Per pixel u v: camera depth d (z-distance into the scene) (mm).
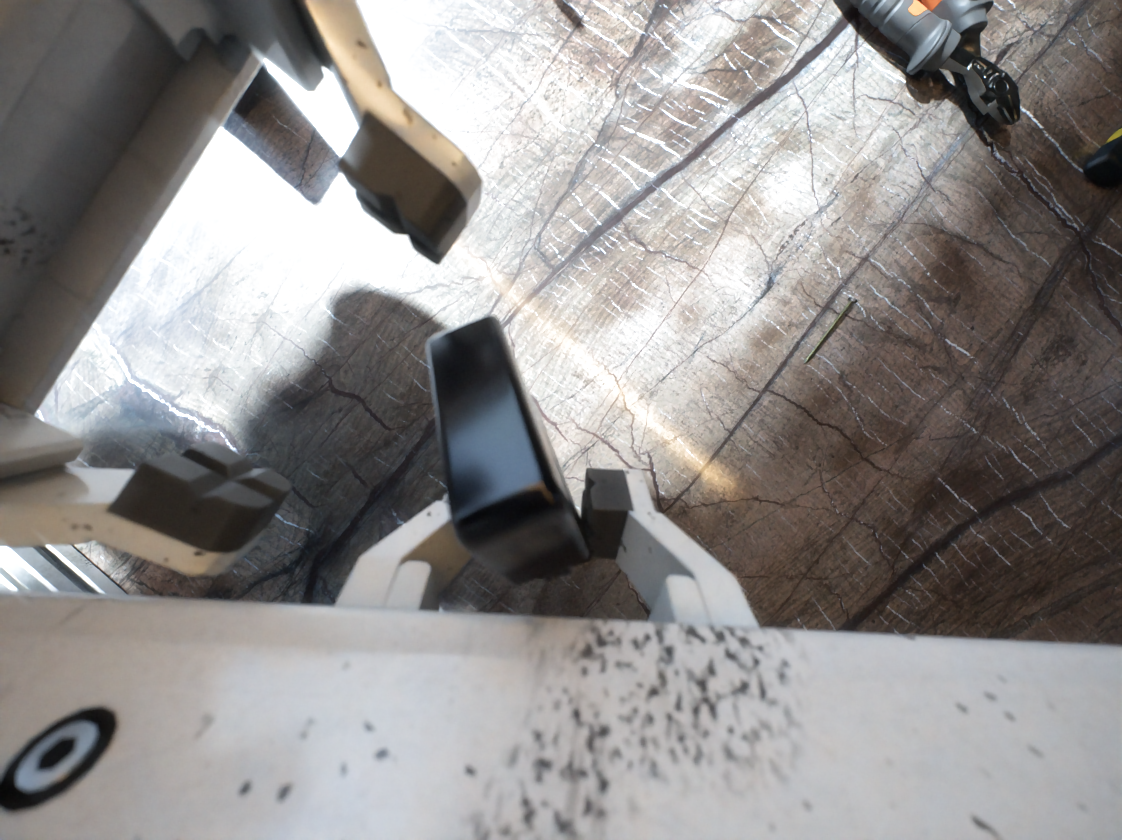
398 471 282
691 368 283
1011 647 53
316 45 63
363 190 59
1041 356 284
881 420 284
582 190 281
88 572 274
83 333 70
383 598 61
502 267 281
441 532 76
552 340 282
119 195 65
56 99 53
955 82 281
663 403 283
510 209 281
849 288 283
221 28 63
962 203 283
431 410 282
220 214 279
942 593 286
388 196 58
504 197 280
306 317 281
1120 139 267
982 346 284
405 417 282
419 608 61
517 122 280
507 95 279
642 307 282
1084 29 282
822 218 282
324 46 55
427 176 59
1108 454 286
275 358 281
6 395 67
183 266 280
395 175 58
